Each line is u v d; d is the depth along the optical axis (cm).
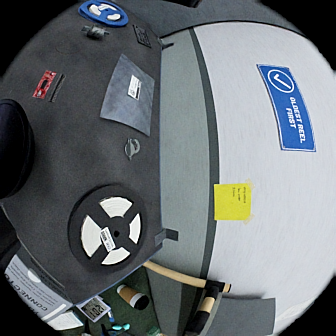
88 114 14.3
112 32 11.8
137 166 24.7
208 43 23.3
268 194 20.5
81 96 12.5
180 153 31.3
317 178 12.5
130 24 14.5
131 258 19.8
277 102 17.1
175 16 17.6
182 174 31.3
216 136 26.3
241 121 23.0
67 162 12.2
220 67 23.4
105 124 17.4
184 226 31.4
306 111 12.4
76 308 9.5
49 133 9.4
